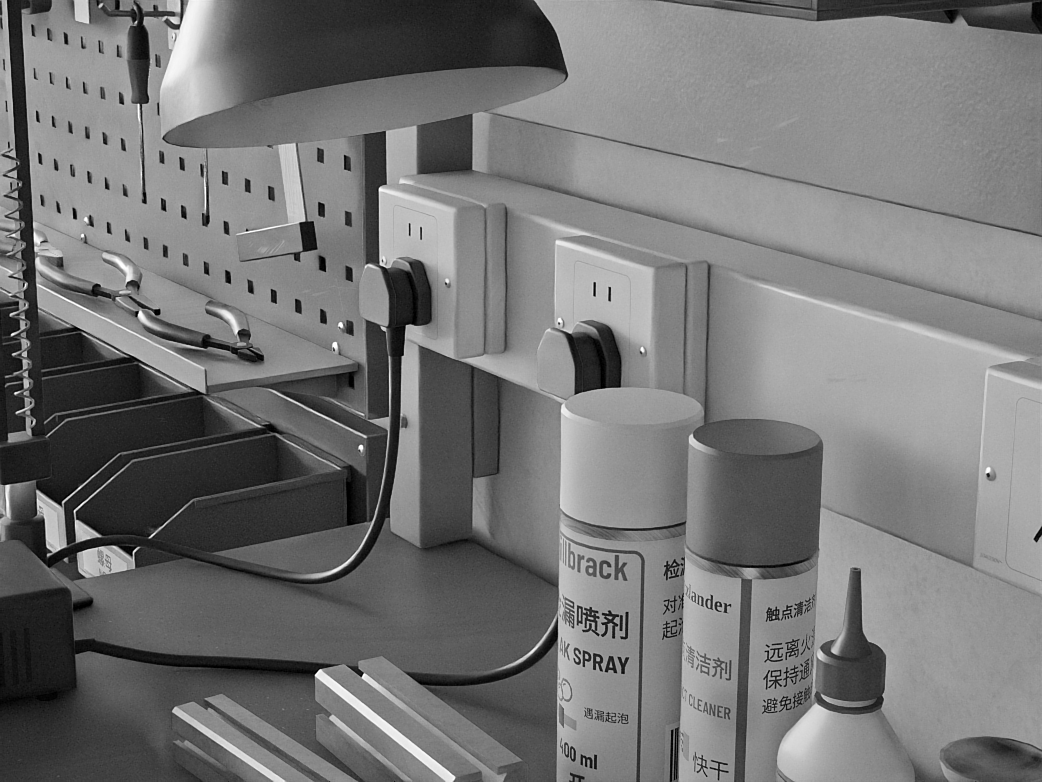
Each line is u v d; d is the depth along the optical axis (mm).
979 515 850
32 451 1222
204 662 1153
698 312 1029
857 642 835
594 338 1043
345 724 1030
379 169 1418
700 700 901
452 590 1274
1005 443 832
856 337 948
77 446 1606
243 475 1550
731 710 894
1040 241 949
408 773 975
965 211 928
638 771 965
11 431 1706
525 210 1165
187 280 1677
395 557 1330
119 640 1195
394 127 909
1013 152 899
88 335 1843
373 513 1480
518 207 1173
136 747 1060
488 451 1354
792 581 881
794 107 1013
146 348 1469
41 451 1225
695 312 1028
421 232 1189
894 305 948
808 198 1076
